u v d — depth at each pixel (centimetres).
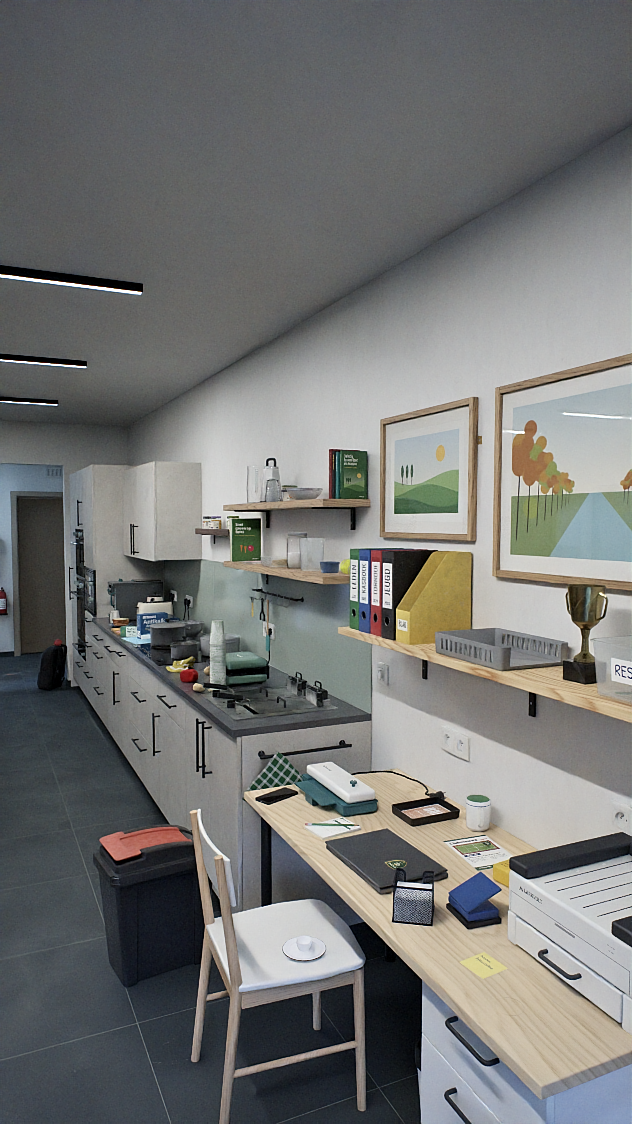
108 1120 219.7
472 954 173.9
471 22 151.8
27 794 481.6
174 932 291.7
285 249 278.6
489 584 248.3
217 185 225.6
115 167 214.2
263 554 439.8
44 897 349.8
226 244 273.7
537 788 229.6
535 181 222.6
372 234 263.9
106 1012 268.0
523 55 162.5
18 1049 249.2
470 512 252.7
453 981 163.7
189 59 164.0
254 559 435.8
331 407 352.5
